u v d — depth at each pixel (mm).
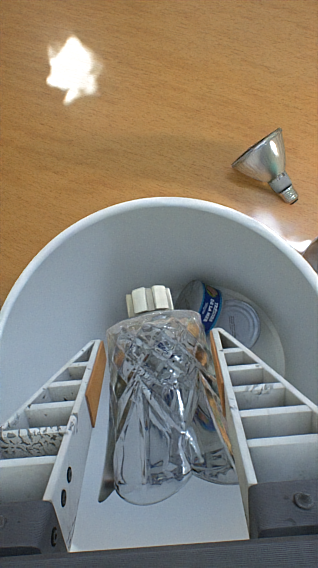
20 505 108
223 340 184
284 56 749
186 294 661
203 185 738
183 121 769
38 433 134
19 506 107
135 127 788
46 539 102
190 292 651
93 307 522
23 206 809
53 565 85
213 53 780
